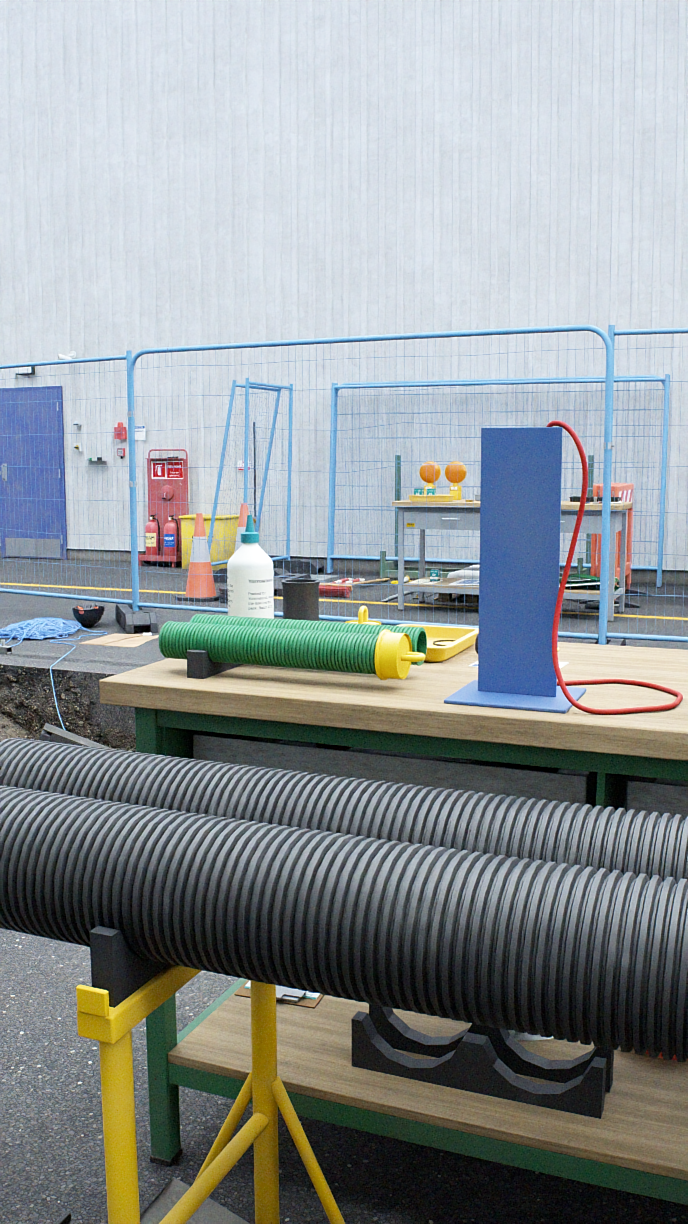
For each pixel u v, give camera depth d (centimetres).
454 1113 172.1
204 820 129.1
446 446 1131.5
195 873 122.2
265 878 119.8
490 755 160.7
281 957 118.1
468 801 138.1
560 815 131.8
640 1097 175.8
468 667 190.2
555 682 163.4
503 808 134.4
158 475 1277.5
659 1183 158.9
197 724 179.2
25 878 130.5
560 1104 172.4
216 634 181.5
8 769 159.7
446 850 121.3
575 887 110.9
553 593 161.8
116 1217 129.2
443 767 170.7
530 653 164.3
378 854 118.8
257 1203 167.8
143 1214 163.8
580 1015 105.6
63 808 134.8
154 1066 191.0
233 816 144.1
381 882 115.3
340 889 116.1
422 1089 179.0
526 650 164.5
